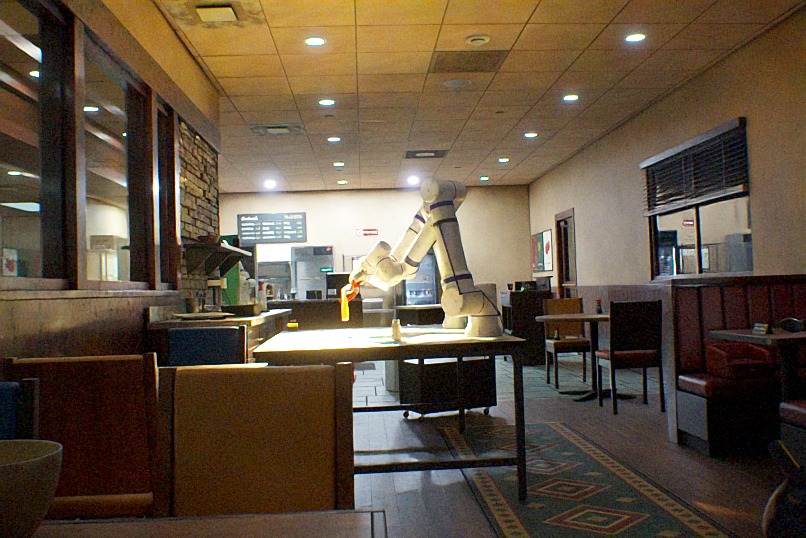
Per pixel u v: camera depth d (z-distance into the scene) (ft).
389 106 25.242
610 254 31.239
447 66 20.855
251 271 30.560
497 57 20.168
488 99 24.737
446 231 13.092
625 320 19.624
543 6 16.529
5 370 6.726
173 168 16.900
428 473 14.072
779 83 18.055
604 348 32.344
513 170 40.235
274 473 5.170
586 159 34.098
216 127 22.079
